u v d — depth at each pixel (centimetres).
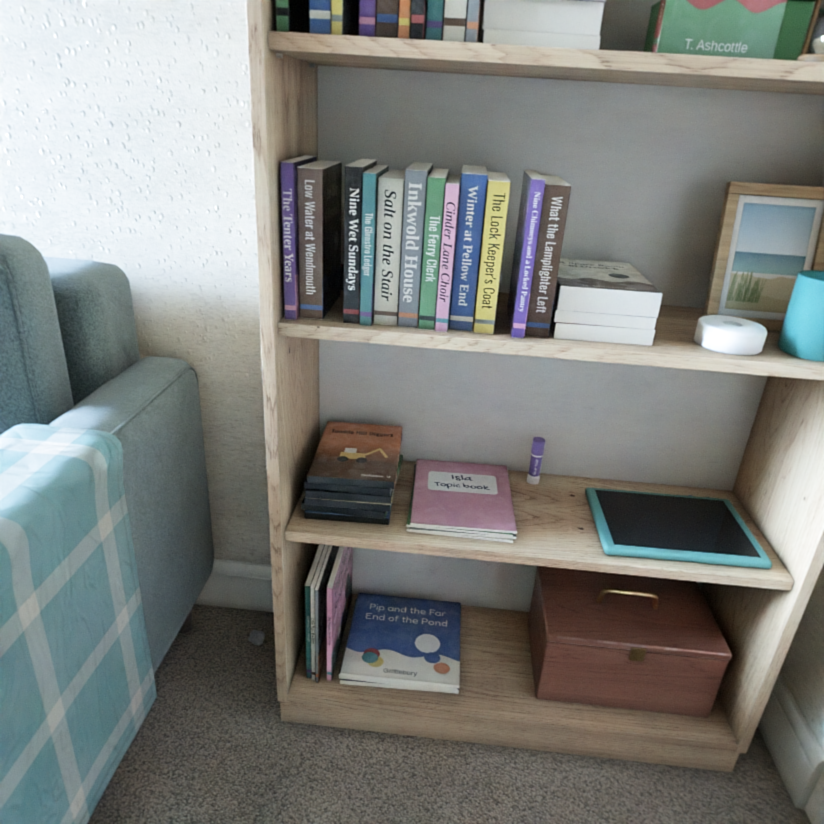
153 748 109.9
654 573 95.7
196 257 110.4
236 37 95.8
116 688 90.8
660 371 108.9
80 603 79.6
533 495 111.6
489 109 94.4
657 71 68.7
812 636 108.5
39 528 69.3
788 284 91.9
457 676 113.2
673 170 95.7
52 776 76.7
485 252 80.6
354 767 108.8
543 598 114.7
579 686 110.8
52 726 75.9
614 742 111.2
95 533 81.8
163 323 116.0
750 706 104.0
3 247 84.7
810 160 93.6
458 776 108.4
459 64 75.1
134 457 92.4
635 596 116.6
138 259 111.4
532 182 75.9
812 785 104.2
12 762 68.8
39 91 101.3
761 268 91.8
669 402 111.1
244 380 119.4
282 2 70.4
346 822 100.4
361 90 94.8
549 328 84.4
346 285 83.4
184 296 113.5
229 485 129.5
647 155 95.2
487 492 108.6
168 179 105.3
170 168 104.5
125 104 101.0
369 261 81.5
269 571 136.4
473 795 105.5
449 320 85.1
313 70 91.8
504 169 97.7
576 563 96.2
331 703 110.9
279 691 110.8
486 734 113.0
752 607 106.1
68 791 80.6
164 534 104.6
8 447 79.3
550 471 118.7
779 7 69.2
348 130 97.2
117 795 102.2
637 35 89.0
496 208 78.2
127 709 94.7
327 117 96.7
